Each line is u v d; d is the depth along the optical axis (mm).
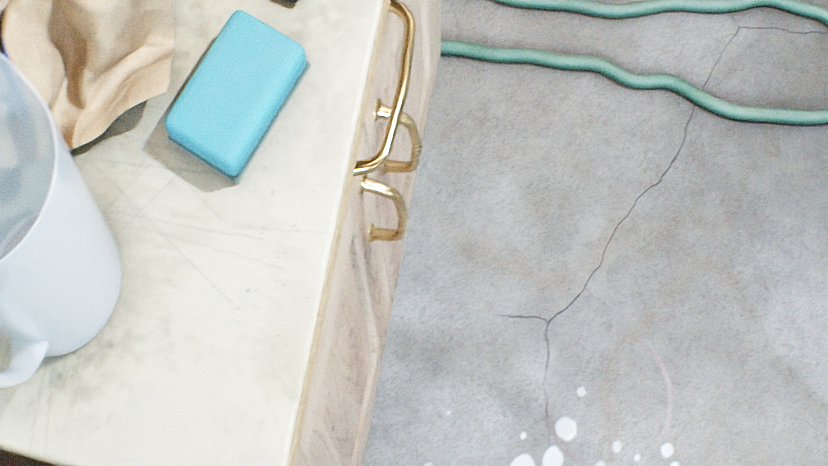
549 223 1846
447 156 1885
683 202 1850
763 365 1766
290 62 941
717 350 1776
